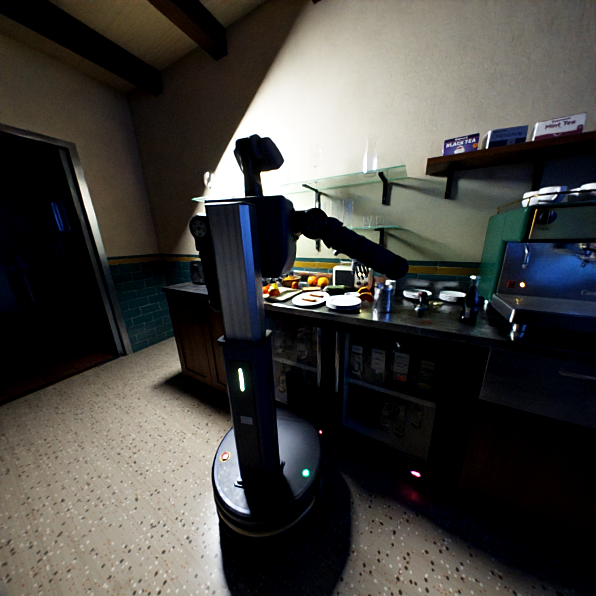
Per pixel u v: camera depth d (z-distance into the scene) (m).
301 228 0.722
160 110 1.940
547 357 0.672
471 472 0.876
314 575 0.788
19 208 3.006
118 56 1.580
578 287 0.779
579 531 0.756
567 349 0.635
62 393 1.768
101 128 1.965
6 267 2.961
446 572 0.789
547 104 0.897
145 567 0.816
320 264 1.574
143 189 2.309
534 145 0.810
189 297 1.500
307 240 1.575
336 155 1.335
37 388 1.833
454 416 1.089
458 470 0.923
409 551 0.843
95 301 2.249
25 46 1.560
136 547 0.869
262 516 0.760
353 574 0.789
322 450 0.990
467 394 0.920
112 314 2.242
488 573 0.785
